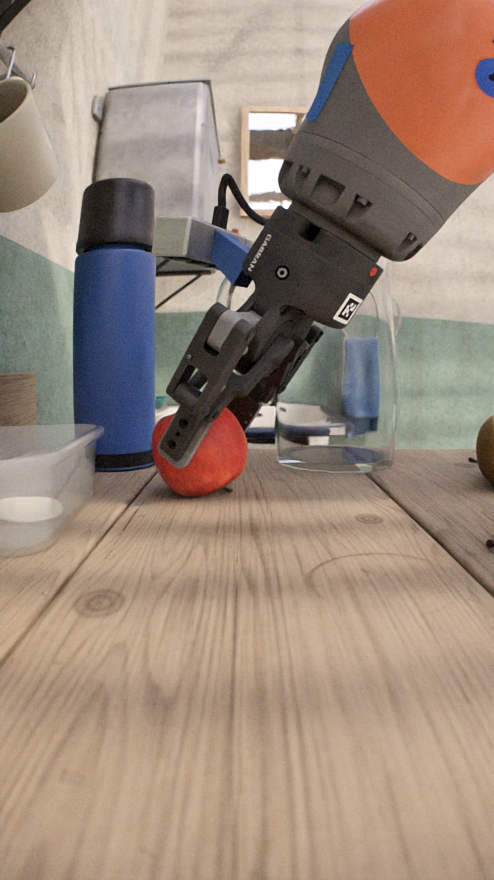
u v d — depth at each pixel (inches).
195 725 4.45
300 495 13.66
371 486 14.66
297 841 2.96
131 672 5.34
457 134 7.76
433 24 6.36
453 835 2.81
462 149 8.02
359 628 6.44
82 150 25.25
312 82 45.50
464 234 49.00
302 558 9.08
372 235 9.39
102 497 13.25
